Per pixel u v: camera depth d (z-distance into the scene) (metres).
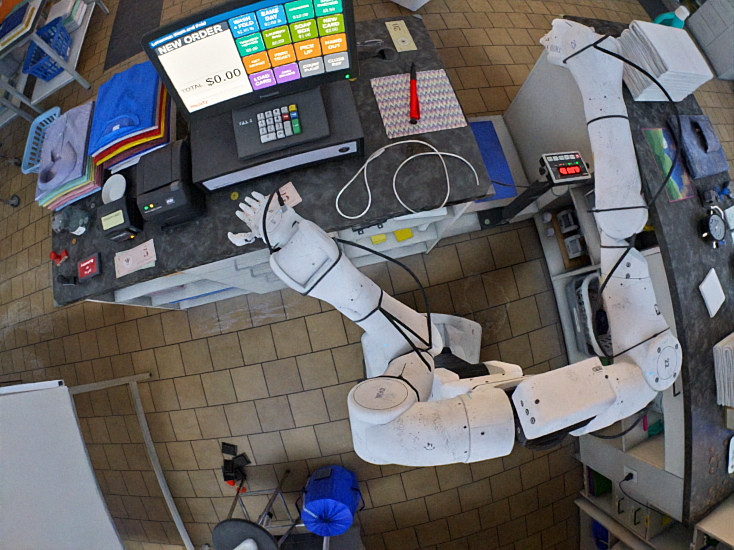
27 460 0.759
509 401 0.477
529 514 1.758
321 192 0.936
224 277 1.241
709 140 0.910
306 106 0.817
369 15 2.272
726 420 0.813
